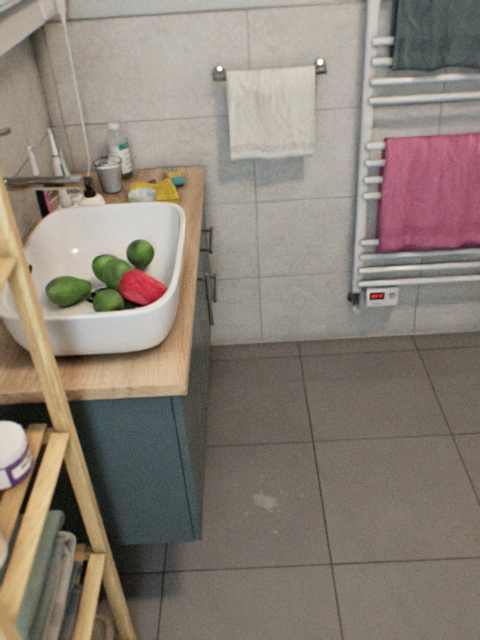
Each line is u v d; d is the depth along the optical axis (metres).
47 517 1.081
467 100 1.977
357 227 2.141
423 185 2.013
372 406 2.174
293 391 2.261
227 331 2.481
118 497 1.358
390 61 1.817
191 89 1.944
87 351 1.209
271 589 1.634
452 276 2.253
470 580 1.622
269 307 2.418
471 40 1.765
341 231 2.234
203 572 1.686
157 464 1.300
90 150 2.052
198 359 1.609
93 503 1.148
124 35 1.852
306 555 1.710
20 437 0.937
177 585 1.659
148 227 1.551
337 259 2.299
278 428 2.113
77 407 1.205
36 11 1.527
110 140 1.976
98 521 1.176
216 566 1.699
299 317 2.447
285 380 2.313
